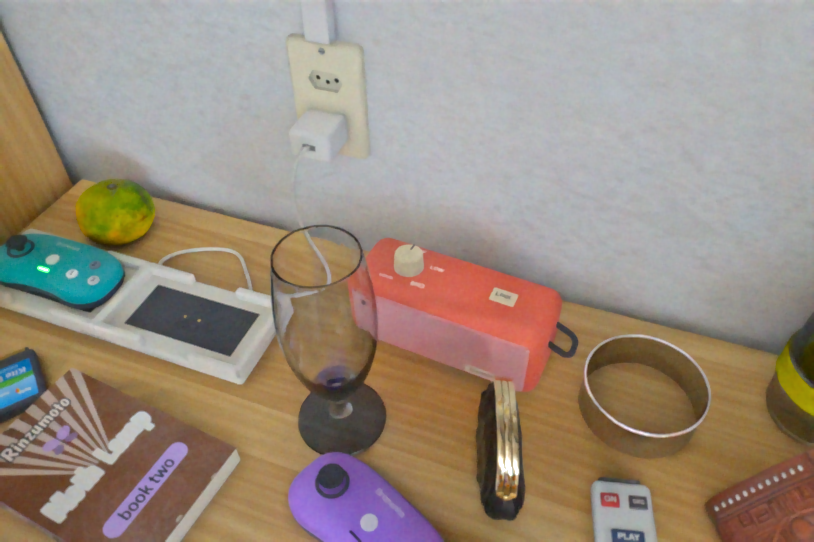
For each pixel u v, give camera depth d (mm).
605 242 638
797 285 594
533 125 579
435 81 585
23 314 674
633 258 639
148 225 738
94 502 508
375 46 582
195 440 544
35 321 667
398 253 582
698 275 625
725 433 565
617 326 651
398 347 636
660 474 539
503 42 537
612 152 570
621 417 578
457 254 721
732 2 458
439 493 531
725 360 619
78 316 639
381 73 599
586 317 659
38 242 691
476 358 577
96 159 836
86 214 704
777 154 519
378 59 590
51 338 651
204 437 546
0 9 717
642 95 526
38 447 542
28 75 774
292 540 506
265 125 693
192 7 624
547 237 660
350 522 488
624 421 575
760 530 476
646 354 606
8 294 662
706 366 615
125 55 697
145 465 529
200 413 587
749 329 647
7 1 705
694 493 528
